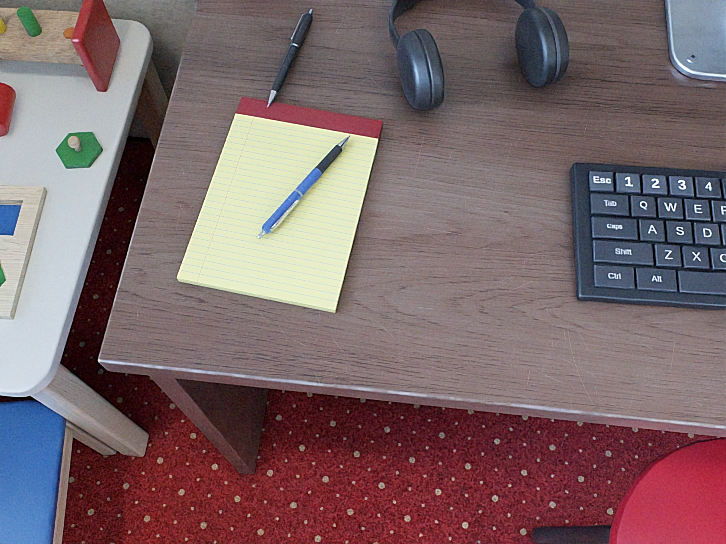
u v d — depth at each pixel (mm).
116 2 1145
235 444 1131
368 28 796
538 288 663
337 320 651
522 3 780
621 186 686
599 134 735
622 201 679
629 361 633
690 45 771
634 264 658
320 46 785
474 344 640
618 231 668
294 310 655
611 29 794
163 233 689
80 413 1044
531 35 715
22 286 940
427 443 1348
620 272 652
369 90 760
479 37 789
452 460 1335
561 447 1344
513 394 621
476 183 711
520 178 713
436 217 695
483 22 799
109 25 1063
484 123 741
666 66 771
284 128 730
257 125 732
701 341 641
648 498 870
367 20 800
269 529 1285
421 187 709
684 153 725
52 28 1036
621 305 656
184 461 1336
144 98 1211
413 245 682
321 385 627
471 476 1323
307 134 727
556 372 629
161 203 703
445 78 766
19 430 1081
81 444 1350
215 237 678
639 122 741
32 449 1069
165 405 1381
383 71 770
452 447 1345
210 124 742
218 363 634
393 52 781
